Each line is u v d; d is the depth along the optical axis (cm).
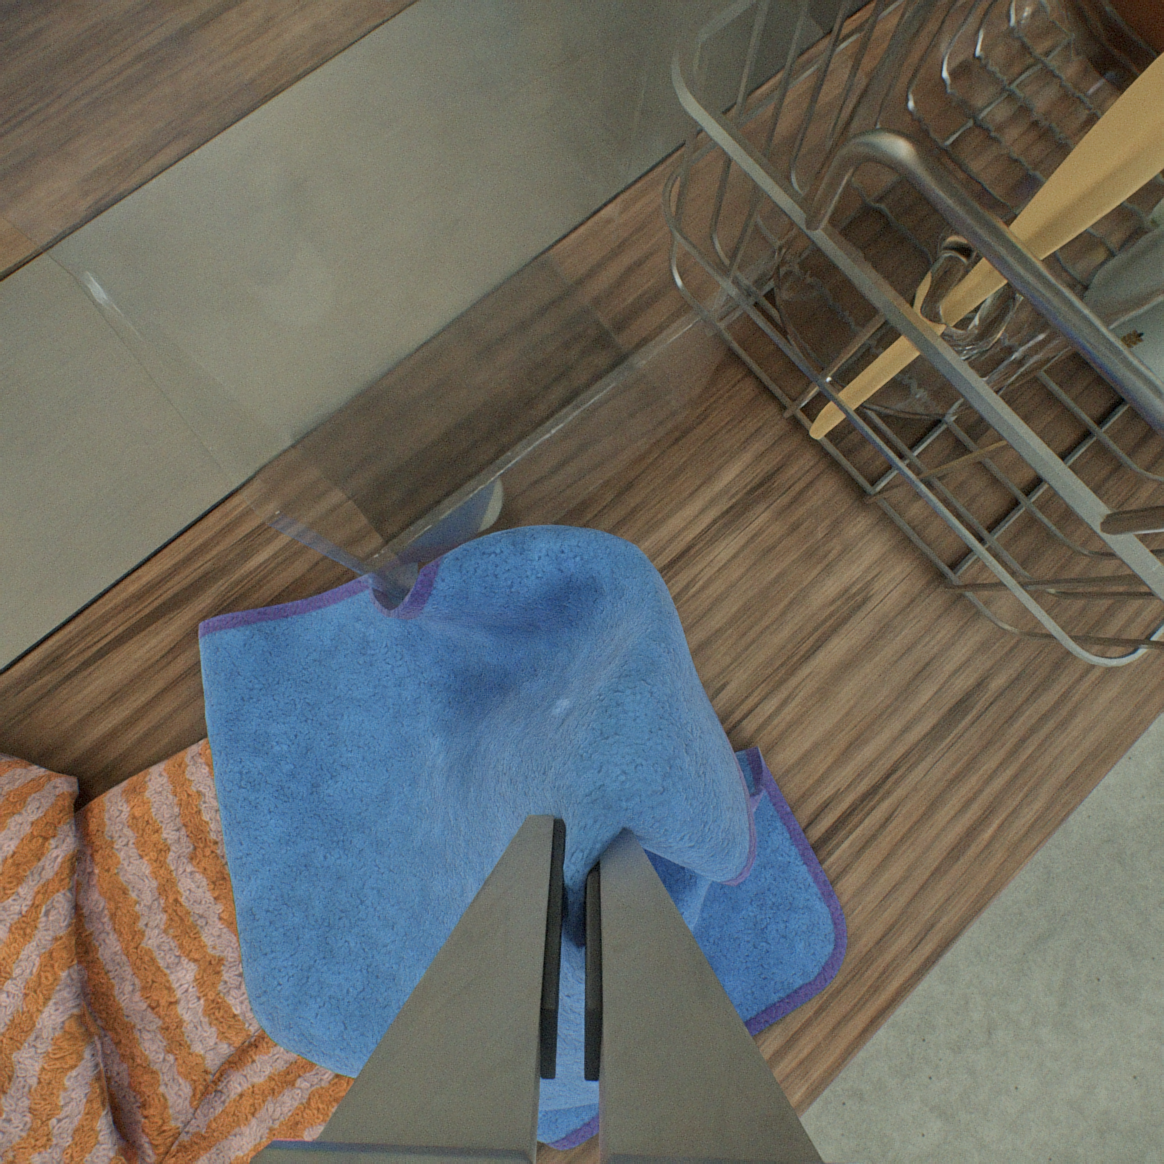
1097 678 22.0
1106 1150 103.8
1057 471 13.4
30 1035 15.4
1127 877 110.6
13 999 15.6
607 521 21.8
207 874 18.1
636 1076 7.0
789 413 21.3
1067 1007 106.8
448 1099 6.7
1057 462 13.4
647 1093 6.8
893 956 20.3
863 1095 102.8
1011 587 17.5
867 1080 103.2
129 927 17.4
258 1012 16.4
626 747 10.7
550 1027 7.9
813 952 19.9
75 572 20.5
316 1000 16.1
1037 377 23.3
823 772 21.0
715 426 22.6
